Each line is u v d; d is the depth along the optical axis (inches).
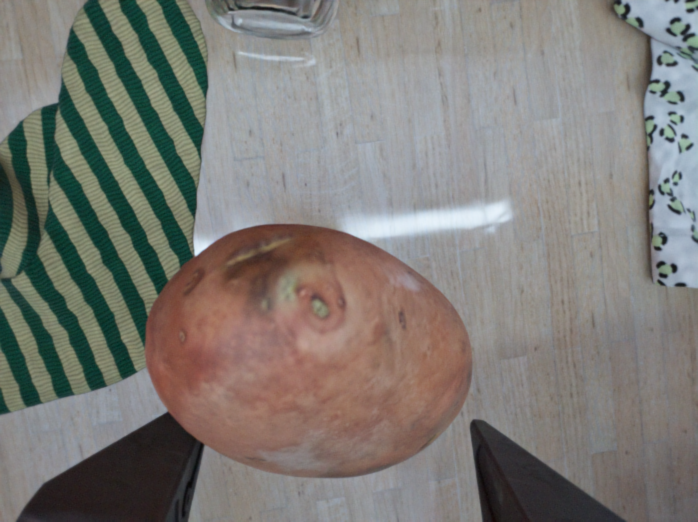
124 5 11.95
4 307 12.18
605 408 13.84
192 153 12.35
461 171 12.99
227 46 12.32
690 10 11.77
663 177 12.83
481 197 13.09
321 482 13.44
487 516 5.89
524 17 12.77
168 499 4.65
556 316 13.51
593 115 13.11
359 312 4.56
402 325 5.00
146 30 12.04
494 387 13.56
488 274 13.28
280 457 4.89
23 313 12.26
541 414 13.72
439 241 13.11
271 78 12.46
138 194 12.26
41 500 4.42
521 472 5.75
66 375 12.60
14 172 11.90
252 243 4.64
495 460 5.94
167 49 12.11
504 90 12.89
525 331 13.48
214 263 4.61
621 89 13.10
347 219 12.89
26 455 12.83
